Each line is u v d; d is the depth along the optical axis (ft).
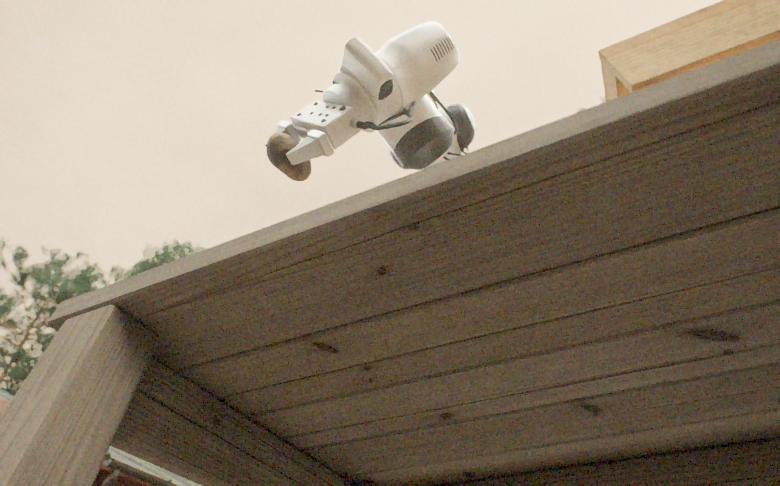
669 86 0.844
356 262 1.110
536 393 1.593
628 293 1.189
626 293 1.189
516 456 2.016
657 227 1.020
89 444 1.051
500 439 1.883
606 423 1.765
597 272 1.131
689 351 1.392
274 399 1.635
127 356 1.213
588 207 0.980
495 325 1.297
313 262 1.111
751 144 0.865
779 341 1.349
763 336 1.331
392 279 1.155
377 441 1.908
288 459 1.862
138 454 1.317
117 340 1.200
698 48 1.145
